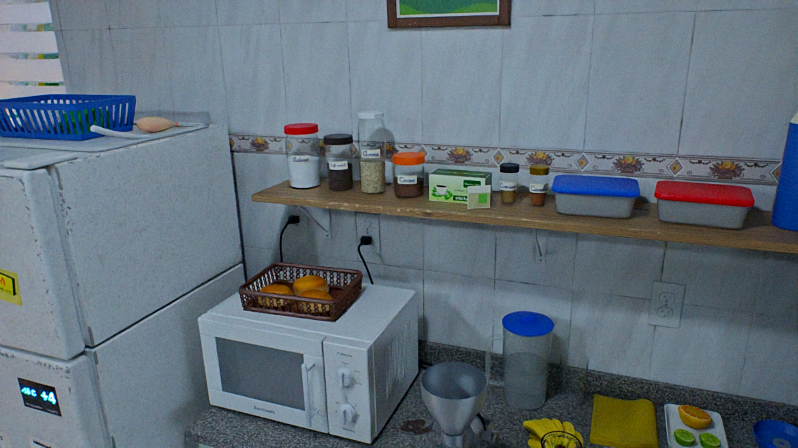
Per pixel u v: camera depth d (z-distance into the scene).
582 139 1.344
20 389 1.281
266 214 1.738
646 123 1.285
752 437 1.329
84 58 1.816
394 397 1.424
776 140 1.204
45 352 1.209
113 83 1.803
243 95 1.644
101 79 1.816
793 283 1.272
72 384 1.214
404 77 1.456
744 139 1.225
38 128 1.404
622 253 1.388
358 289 1.481
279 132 1.637
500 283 1.527
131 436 1.376
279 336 1.313
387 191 1.465
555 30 1.296
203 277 1.564
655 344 1.425
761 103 1.195
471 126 1.431
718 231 1.127
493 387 1.536
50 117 1.465
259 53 1.585
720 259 1.312
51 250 1.135
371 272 1.663
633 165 1.320
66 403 1.236
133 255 1.329
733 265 1.306
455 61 1.398
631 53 1.254
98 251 1.238
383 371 1.336
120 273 1.299
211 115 1.704
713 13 1.179
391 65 1.459
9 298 1.199
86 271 1.215
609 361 1.481
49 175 1.133
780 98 1.180
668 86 1.247
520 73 1.351
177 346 1.494
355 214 1.626
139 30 1.708
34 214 1.099
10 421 1.337
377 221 1.600
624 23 1.242
